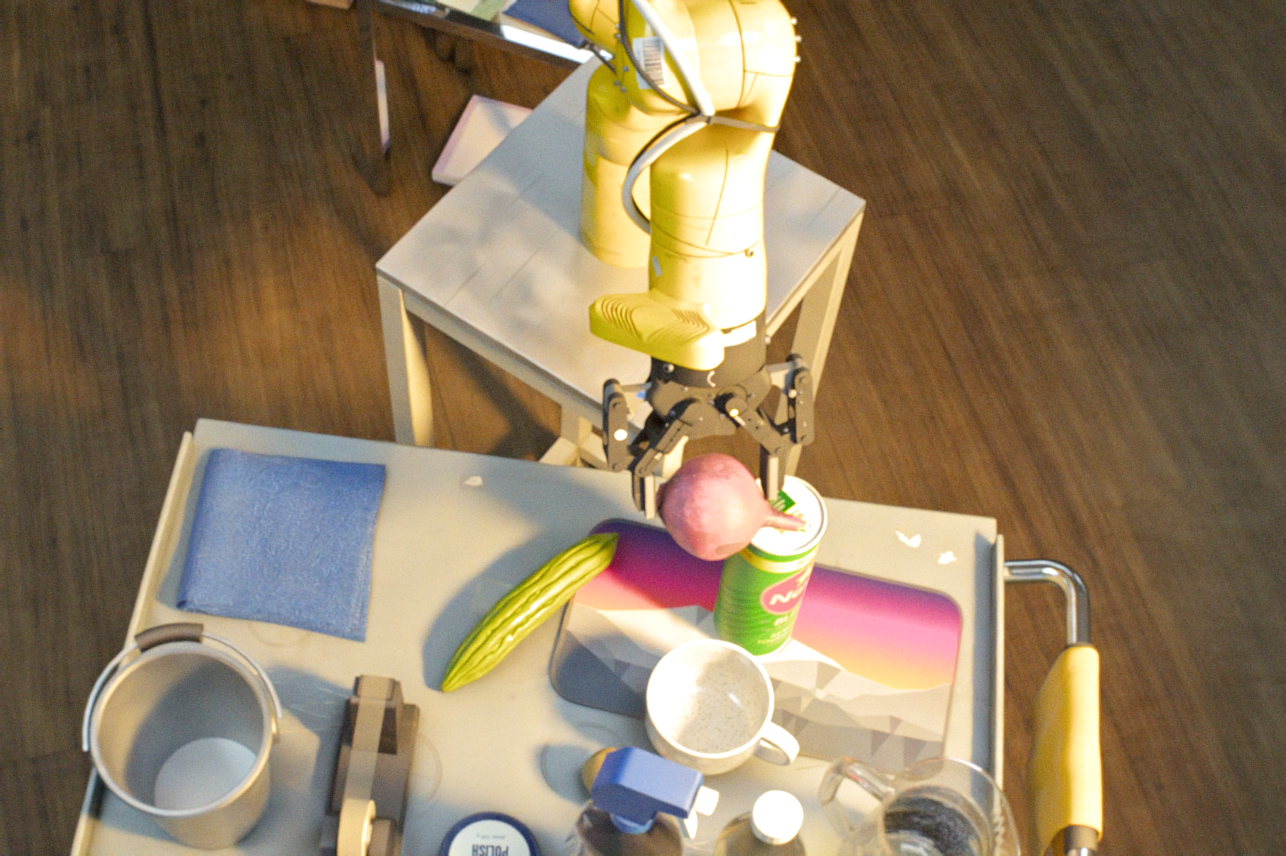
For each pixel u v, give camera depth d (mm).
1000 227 2730
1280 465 2506
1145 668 2296
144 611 1295
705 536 1105
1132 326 2636
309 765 1247
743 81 926
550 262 1550
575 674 1303
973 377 2556
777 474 1124
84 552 2281
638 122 1374
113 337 2487
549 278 1539
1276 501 2468
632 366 1491
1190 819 2171
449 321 1531
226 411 2428
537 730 1278
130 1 2900
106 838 1199
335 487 1377
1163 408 2550
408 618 1322
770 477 1119
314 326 2523
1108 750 2223
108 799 1216
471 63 2829
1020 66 2951
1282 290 2706
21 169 2664
